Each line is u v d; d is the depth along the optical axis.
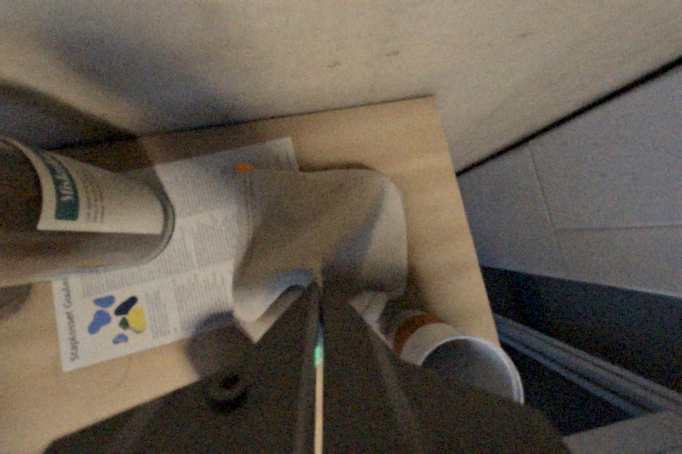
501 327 0.527
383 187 0.189
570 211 0.437
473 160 0.641
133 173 0.223
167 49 0.148
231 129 0.235
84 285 0.207
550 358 0.421
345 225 0.121
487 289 1.094
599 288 0.761
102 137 0.225
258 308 0.142
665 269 0.327
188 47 0.149
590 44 0.227
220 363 0.207
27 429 0.191
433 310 0.225
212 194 0.225
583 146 0.396
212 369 0.206
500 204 0.603
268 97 0.213
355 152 0.241
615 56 0.257
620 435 0.249
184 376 0.204
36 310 0.203
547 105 0.357
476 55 0.211
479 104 0.309
